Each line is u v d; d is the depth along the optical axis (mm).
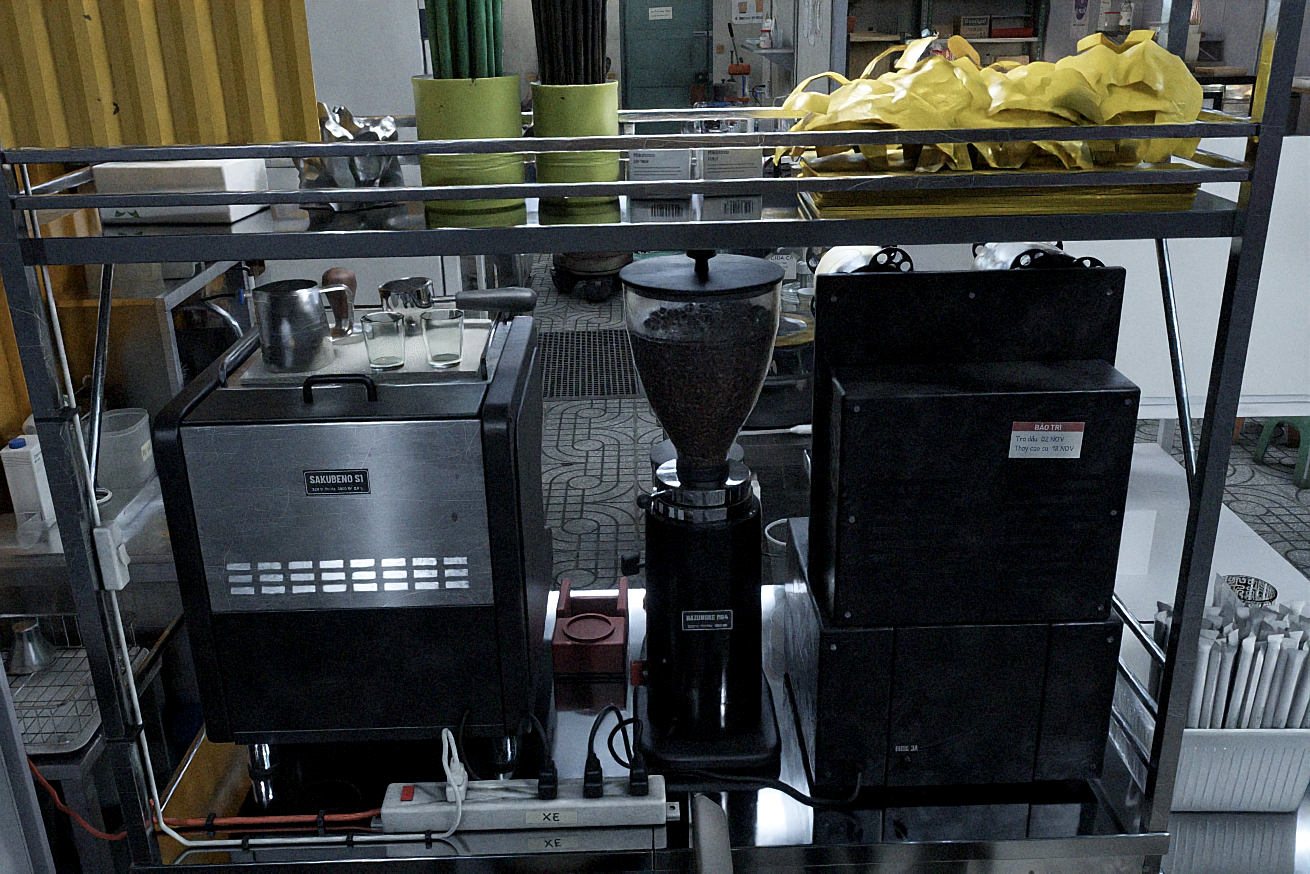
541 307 7102
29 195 1044
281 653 1344
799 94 1115
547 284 7657
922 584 1281
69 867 2196
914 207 1102
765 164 5497
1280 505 4239
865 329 1284
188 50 996
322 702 1369
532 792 1346
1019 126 1093
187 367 3294
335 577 1308
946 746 1356
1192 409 2924
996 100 1103
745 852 1305
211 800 1397
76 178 1173
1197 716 1444
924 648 1308
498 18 1141
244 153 1030
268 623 1330
